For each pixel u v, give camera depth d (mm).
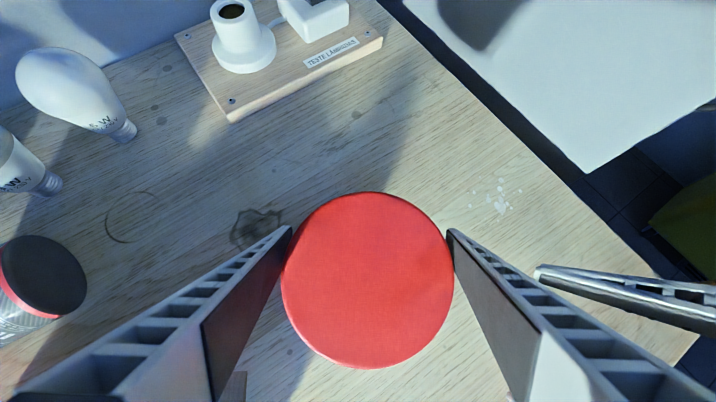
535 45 313
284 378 255
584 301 284
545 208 318
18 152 252
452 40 402
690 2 207
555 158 367
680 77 232
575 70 293
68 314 269
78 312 270
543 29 298
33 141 332
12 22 301
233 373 210
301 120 351
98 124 282
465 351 266
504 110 392
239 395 204
